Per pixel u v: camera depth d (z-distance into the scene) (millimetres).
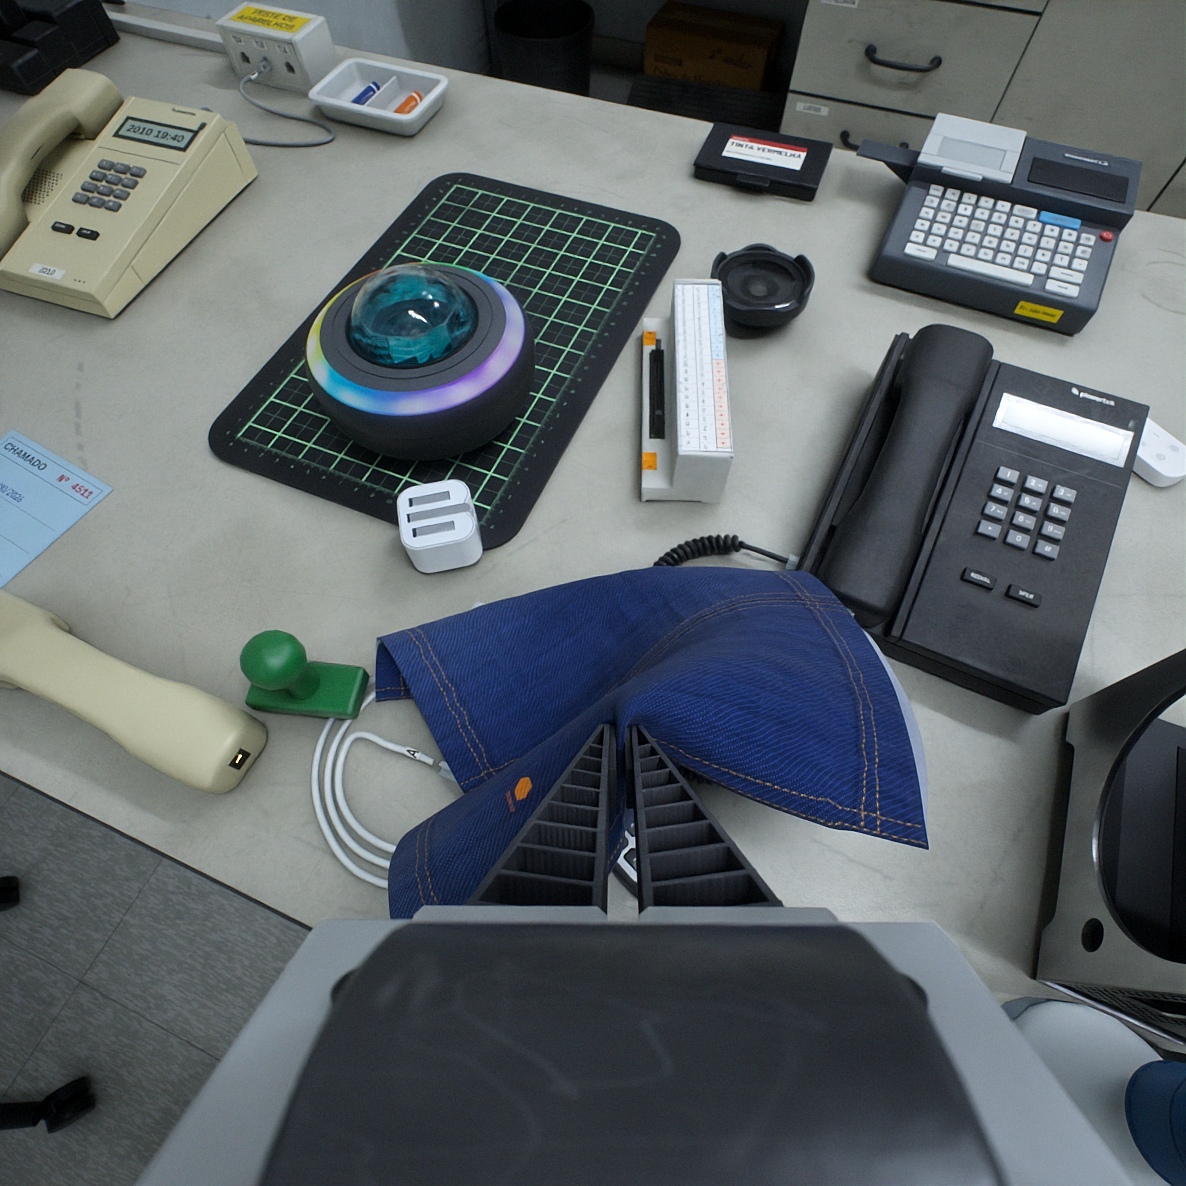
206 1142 51
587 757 170
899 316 502
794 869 321
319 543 412
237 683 369
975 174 496
